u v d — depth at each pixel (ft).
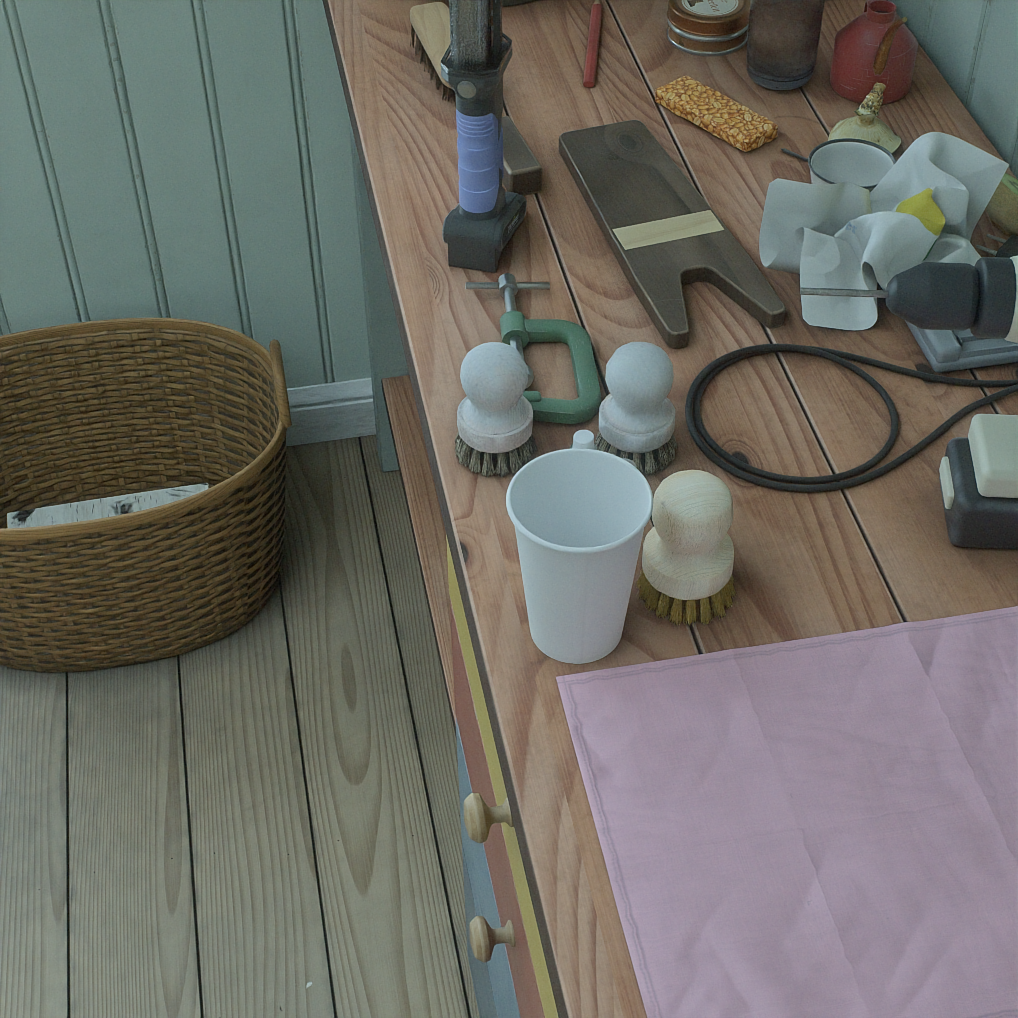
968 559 3.738
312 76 6.878
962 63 5.238
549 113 5.076
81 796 6.730
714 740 3.385
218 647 7.284
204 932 6.285
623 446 3.883
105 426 7.657
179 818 6.648
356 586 7.528
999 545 3.733
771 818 3.248
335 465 8.094
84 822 6.641
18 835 6.600
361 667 7.192
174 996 6.096
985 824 3.230
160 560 6.720
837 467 3.955
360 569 7.602
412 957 6.199
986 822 3.233
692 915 3.099
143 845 6.560
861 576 3.705
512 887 3.965
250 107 6.920
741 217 4.680
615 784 3.310
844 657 3.536
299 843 6.562
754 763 3.343
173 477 7.886
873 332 4.312
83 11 6.497
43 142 6.855
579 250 4.578
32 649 7.023
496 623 3.618
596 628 3.446
